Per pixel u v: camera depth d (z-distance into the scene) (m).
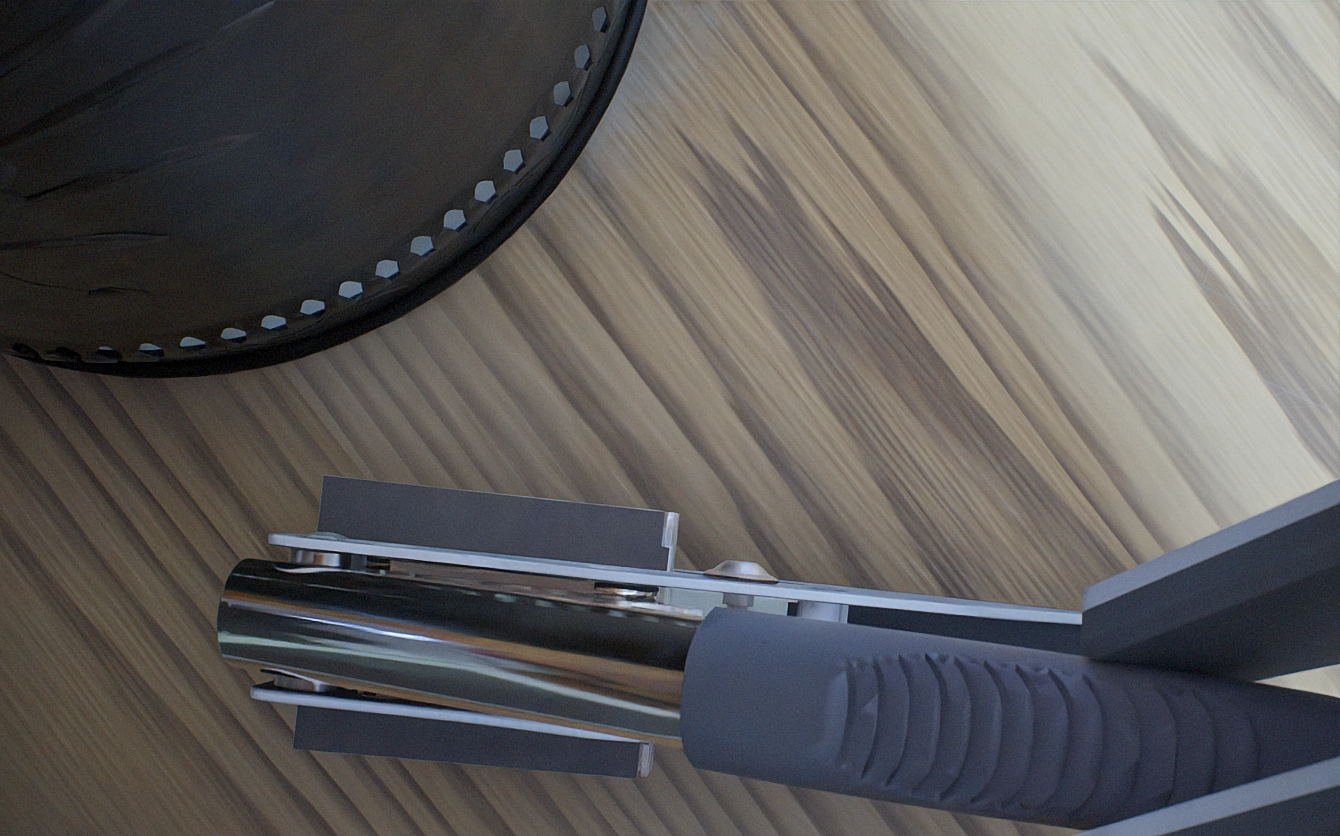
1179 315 0.430
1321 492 0.233
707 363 0.429
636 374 0.429
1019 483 0.428
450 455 0.428
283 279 0.364
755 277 0.430
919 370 0.429
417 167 0.351
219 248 0.326
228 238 0.322
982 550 0.428
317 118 0.295
